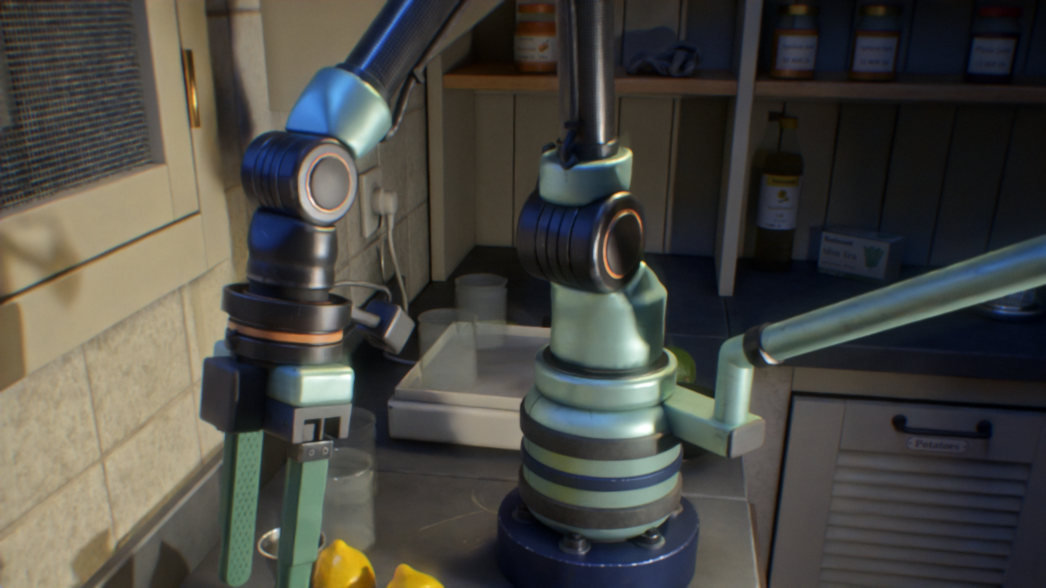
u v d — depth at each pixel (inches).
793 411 59.46
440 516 37.90
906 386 58.64
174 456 33.95
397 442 44.04
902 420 58.40
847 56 68.81
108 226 27.68
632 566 31.44
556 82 61.98
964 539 61.47
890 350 56.59
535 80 62.13
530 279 69.04
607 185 27.58
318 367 20.86
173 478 34.00
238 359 20.93
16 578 25.85
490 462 42.26
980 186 70.49
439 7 21.79
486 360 47.66
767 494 62.66
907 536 61.92
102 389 29.28
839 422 59.28
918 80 62.09
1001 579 61.86
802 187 72.41
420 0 21.51
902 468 59.94
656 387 30.65
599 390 30.19
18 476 25.63
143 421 31.78
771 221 69.87
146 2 28.83
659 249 75.86
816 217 73.10
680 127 72.07
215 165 33.88
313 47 38.43
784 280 69.41
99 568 29.76
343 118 20.36
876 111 69.59
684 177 73.43
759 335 27.95
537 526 33.51
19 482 25.69
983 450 58.59
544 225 28.34
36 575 26.69
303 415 20.66
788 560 63.50
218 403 20.76
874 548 62.59
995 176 70.07
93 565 29.42
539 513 32.43
